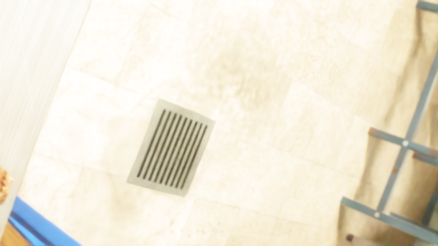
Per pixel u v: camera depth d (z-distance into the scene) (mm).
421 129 2664
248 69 1835
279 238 2164
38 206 1473
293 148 2079
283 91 1967
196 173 1804
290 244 2219
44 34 390
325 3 1994
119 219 1655
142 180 1670
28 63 388
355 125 2296
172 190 1754
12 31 375
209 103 1765
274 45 1883
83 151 1522
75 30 405
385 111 2416
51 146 1456
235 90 1821
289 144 2058
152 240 1757
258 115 1917
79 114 1486
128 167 1630
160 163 1697
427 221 2560
